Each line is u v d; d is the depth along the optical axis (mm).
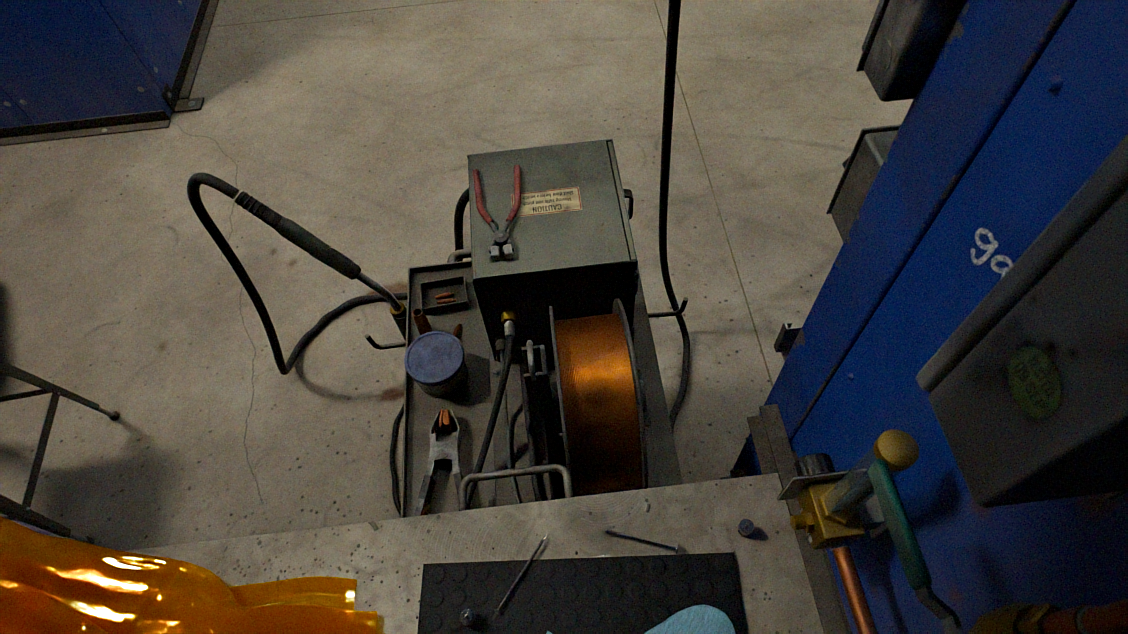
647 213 2208
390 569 754
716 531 759
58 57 2315
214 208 2316
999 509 423
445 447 1095
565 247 991
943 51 420
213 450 1825
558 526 771
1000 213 391
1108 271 210
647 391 1165
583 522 772
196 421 1875
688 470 1730
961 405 296
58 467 1820
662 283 2053
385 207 2279
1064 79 333
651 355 1203
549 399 889
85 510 1750
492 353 1196
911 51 427
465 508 794
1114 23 301
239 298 2100
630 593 724
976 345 287
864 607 534
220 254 2202
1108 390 215
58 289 2155
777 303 1993
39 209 2354
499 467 1080
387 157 2411
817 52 2612
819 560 726
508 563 747
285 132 2510
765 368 1878
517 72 2635
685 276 2063
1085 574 357
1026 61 352
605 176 1065
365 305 2062
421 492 1054
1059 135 340
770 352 1905
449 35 2787
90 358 2006
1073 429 232
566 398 842
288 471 1781
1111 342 212
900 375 528
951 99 418
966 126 406
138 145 2511
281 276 2140
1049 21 333
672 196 2243
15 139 2556
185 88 2674
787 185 2245
